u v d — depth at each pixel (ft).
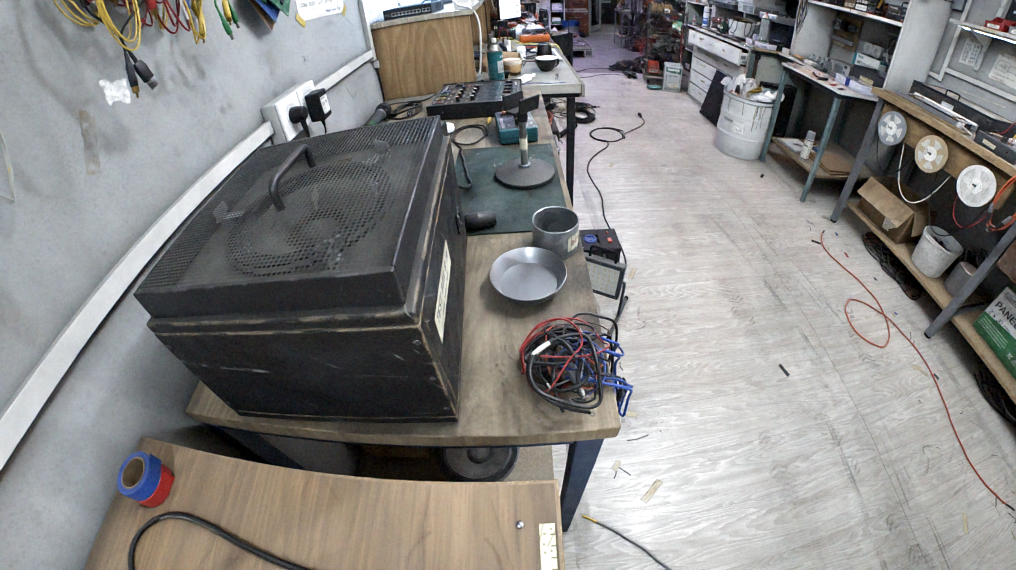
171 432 1.193
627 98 11.586
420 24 3.704
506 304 1.706
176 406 1.256
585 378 1.246
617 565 2.713
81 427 0.770
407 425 1.287
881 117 4.432
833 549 2.355
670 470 3.343
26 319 0.634
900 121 3.988
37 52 0.599
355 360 0.994
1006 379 2.585
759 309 4.772
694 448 3.480
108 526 0.731
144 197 1.164
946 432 2.810
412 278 0.956
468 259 1.952
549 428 1.256
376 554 0.815
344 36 3.126
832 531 2.486
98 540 0.686
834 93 5.183
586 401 1.205
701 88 10.891
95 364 0.879
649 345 4.537
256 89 1.928
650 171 7.772
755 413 3.654
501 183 2.461
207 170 1.568
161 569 0.676
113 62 0.908
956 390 3.155
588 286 1.756
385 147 1.339
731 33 8.852
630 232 6.233
